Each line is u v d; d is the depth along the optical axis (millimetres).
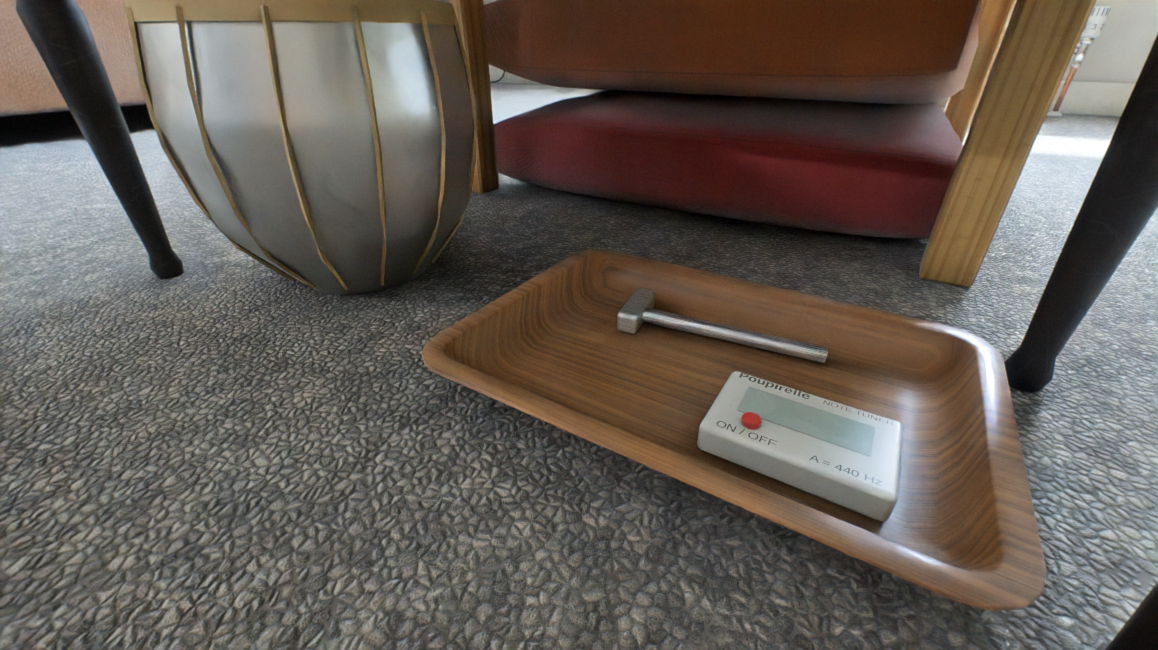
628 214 687
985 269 524
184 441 299
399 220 405
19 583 221
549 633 203
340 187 367
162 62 329
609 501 261
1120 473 278
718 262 540
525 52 696
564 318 424
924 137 534
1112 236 284
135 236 608
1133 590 219
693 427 307
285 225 377
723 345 389
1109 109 1561
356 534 243
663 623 207
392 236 411
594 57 638
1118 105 1547
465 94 422
